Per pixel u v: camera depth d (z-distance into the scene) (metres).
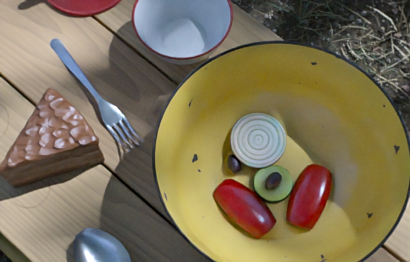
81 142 0.680
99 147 0.704
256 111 0.738
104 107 0.758
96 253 0.699
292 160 0.737
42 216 0.719
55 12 0.819
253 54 0.690
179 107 0.675
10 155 0.674
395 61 1.322
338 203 0.707
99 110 0.767
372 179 0.687
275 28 1.385
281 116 0.741
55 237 0.710
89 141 0.682
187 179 0.697
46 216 0.719
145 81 0.781
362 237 0.647
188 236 0.612
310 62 0.694
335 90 0.705
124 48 0.798
